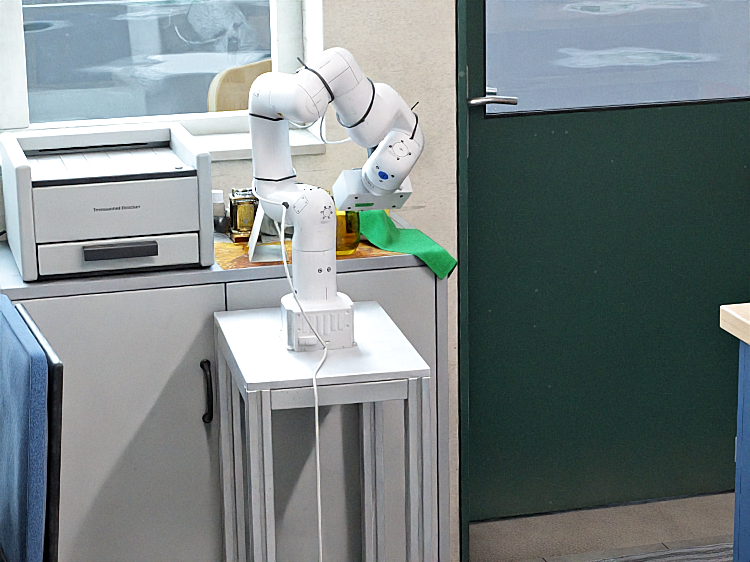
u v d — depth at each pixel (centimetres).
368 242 394.8
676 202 469.8
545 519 478.0
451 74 420.1
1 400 333.4
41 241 365.7
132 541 383.8
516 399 471.3
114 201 367.6
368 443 384.5
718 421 487.5
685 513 480.1
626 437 481.8
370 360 342.7
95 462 377.9
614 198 465.2
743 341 288.0
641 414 481.3
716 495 491.5
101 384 374.4
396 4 413.1
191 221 372.5
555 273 465.9
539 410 473.6
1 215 401.8
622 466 483.4
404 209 424.8
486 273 461.2
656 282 473.6
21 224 364.0
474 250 458.9
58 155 393.8
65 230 366.4
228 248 392.0
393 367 338.5
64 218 365.8
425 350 390.5
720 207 473.2
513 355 468.2
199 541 387.6
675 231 471.6
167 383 377.8
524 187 458.4
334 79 343.6
